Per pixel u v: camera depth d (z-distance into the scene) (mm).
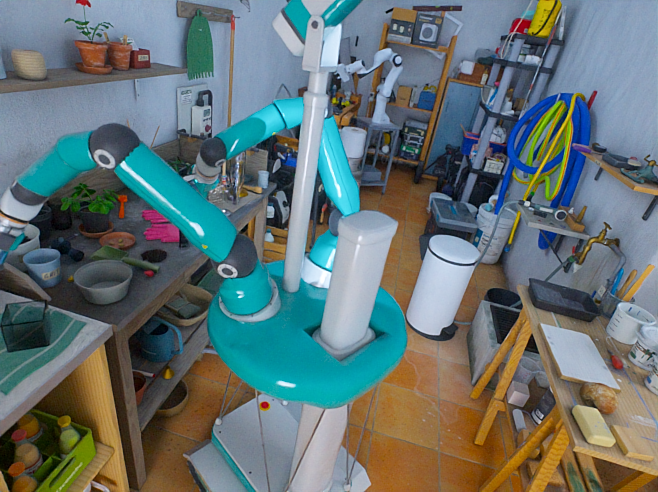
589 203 2262
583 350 1404
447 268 2302
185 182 825
